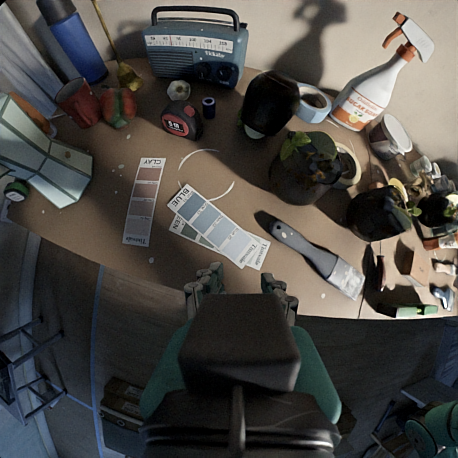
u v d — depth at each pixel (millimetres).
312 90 298
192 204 264
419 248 306
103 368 810
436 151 330
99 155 263
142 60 311
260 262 262
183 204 263
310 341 60
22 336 643
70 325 826
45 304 816
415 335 1061
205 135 286
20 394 440
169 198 264
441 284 304
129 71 248
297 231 276
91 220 245
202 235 259
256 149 291
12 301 613
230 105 302
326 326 1003
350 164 299
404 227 185
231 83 288
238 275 257
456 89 134
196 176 273
